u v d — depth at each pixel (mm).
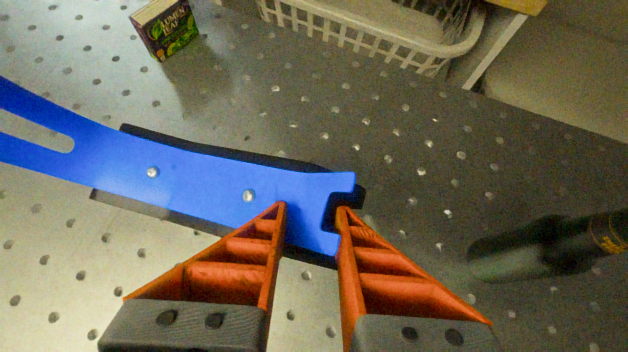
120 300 379
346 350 100
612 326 402
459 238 432
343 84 521
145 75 501
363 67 533
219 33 542
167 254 402
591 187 474
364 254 117
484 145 490
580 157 492
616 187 476
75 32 524
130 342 76
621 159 495
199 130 471
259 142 469
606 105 792
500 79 807
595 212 459
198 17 553
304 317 384
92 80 492
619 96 805
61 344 360
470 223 441
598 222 253
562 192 477
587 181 477
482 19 731
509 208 453
